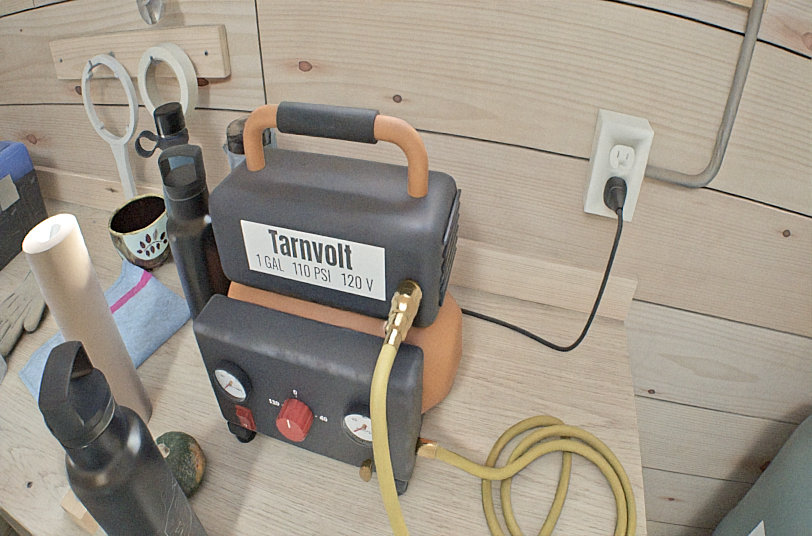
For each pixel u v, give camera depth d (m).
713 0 0.435
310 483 0.487
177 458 0.442
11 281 0.717
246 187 0.426
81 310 0.407
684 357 0.701
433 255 0.385
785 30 0.417
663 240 0.610
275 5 0.591
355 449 0.447
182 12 0.629
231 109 0.701
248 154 0.440
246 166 0.457
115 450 0.272
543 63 0.540
